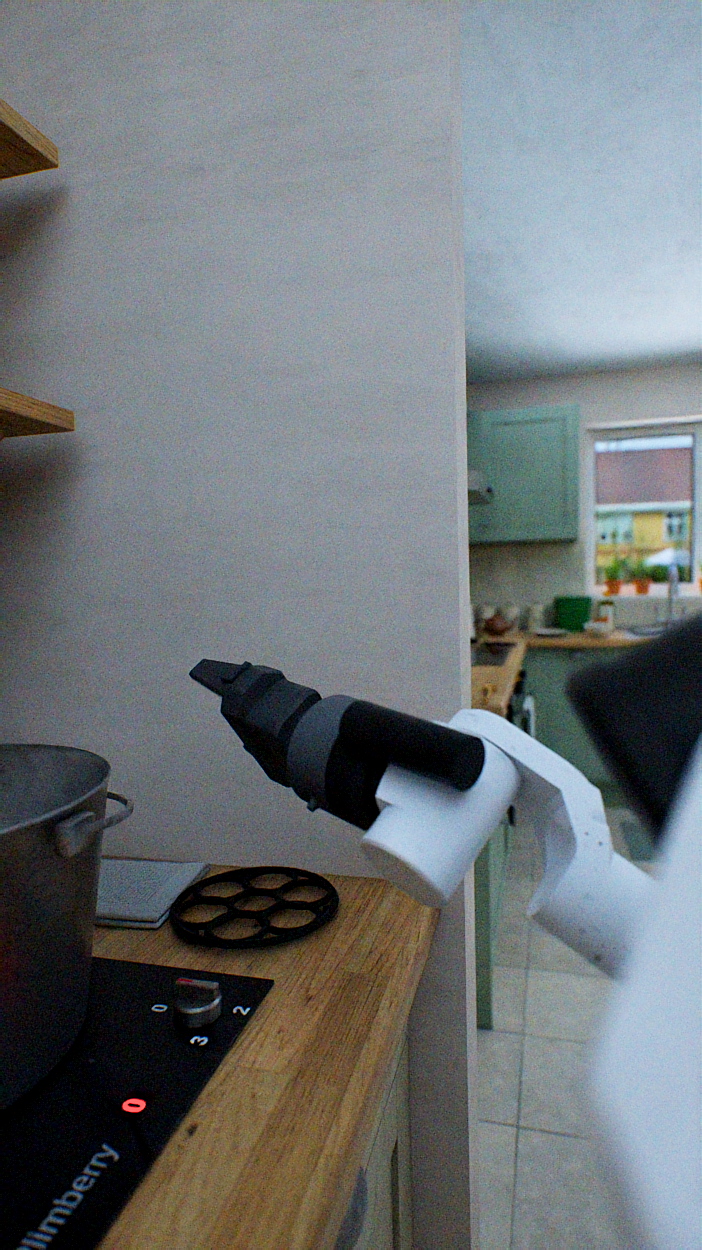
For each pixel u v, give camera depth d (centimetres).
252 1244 37.5
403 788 45.0
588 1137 157.1
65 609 90.5
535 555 421.8
